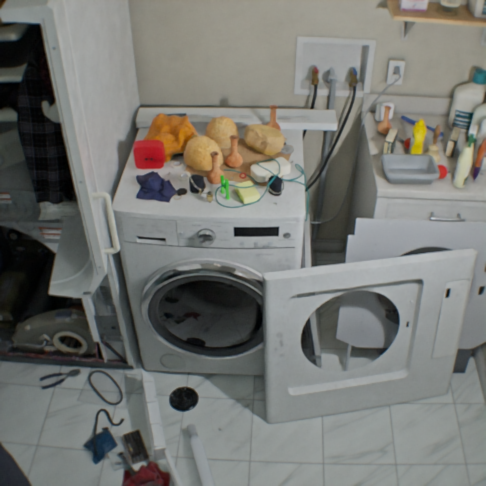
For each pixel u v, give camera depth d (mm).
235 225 2093
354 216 2975
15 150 2331
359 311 2541
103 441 2430
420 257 2244
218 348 2504
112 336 2589
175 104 2783
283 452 2441
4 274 2941
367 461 2403
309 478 2350
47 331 2650
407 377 2527
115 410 2589
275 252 2182
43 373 2729
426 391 2596
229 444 2470
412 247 2357
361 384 2503
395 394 2570
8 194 2159
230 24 2504
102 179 2102
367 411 2586
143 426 2531
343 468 2381
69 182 2186
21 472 1651
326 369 2760
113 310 2553
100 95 2021
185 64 2642
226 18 2486
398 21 2447
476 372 2729
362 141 2767
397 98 2677
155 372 2746
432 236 2325
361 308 2532
